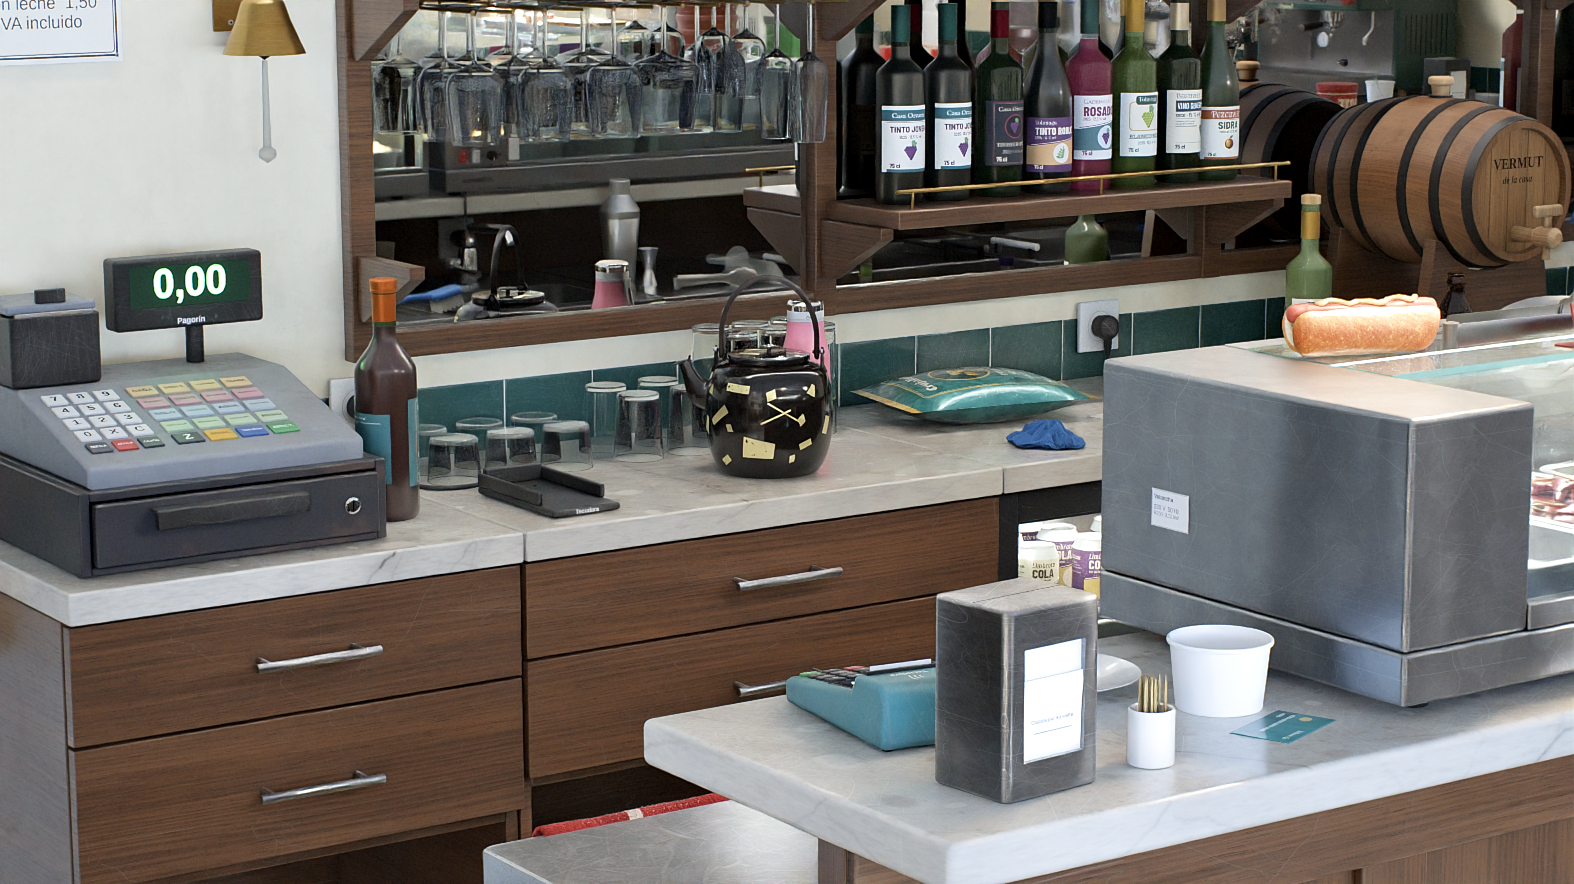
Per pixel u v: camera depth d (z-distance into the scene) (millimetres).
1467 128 5235
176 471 3947
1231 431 2808
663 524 4264
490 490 4359
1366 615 2692
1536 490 3089
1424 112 5317
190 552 3941
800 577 4360
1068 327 5323
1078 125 5087
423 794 4126
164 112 4372
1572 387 5241
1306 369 2878
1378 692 2690
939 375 4939
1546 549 2948
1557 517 3022
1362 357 3046
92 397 4070
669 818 3089
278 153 4476
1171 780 2508
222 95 4416
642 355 4863
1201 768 2540
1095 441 4773
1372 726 2660
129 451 3943
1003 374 4950
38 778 3949
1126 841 2439
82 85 4300
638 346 4857
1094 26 5079
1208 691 2684
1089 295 5341
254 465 4005
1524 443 2703
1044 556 4816
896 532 4496
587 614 4227
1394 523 2654
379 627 4054
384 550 4040
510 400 4742
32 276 4300
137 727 3887
